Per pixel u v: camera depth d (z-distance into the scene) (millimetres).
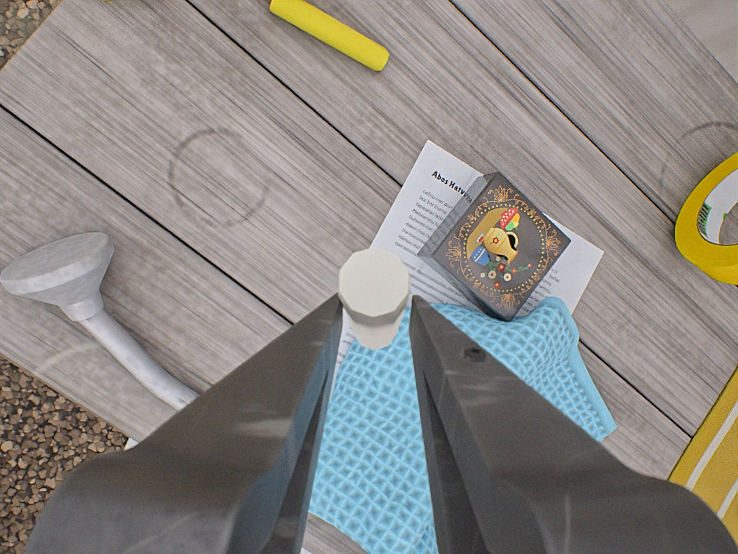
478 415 76
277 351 91
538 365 335
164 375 324
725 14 430
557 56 378
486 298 344
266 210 342
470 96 366
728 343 428
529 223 346
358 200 354
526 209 345
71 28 310
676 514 52
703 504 53
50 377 321
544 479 61
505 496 59
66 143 314
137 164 323
